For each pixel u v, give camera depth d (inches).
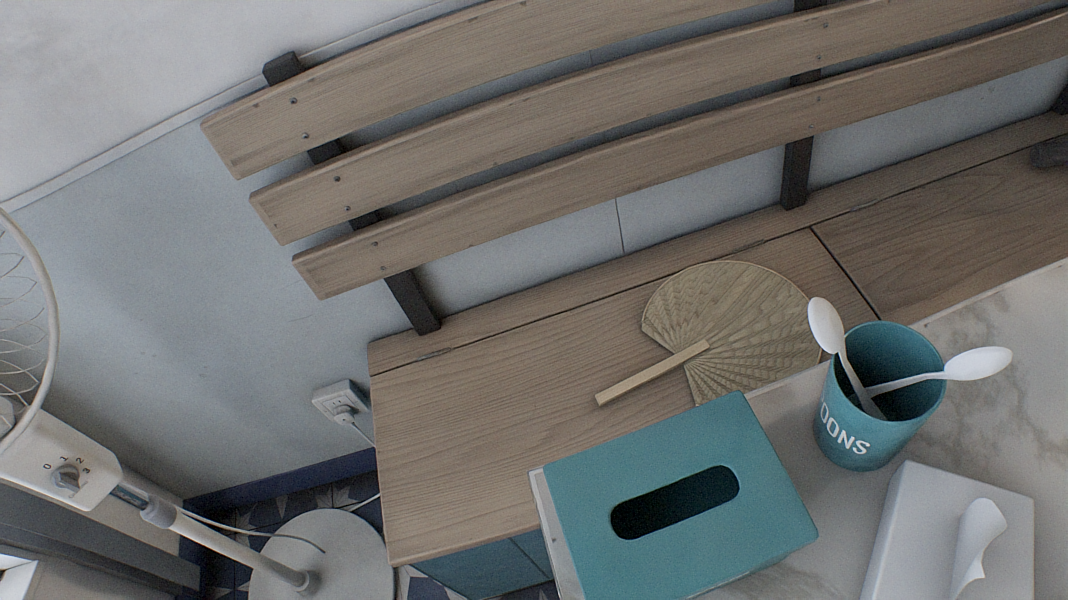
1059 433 14.68
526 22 23.98
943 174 36.67
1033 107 37.87
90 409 38.08
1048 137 36.40
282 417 44.04
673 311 34.86
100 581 37.14
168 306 33.04
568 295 37.91
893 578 12.43
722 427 15.20
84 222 27.18
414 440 33.66
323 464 50.30
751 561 12.76
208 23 22.24
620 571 13.43
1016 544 12.06
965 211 34.18
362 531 48.28
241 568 48.88
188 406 40.46
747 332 32.79
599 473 15.25
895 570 12.53
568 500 14.96
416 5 24.35
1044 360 16.15
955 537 12.56
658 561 13.36
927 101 35.04
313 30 23.93
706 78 28.03
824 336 13.71
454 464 32.08
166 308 33.11
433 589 44.49
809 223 36.91
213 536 34.30
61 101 22.52
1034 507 13.68
